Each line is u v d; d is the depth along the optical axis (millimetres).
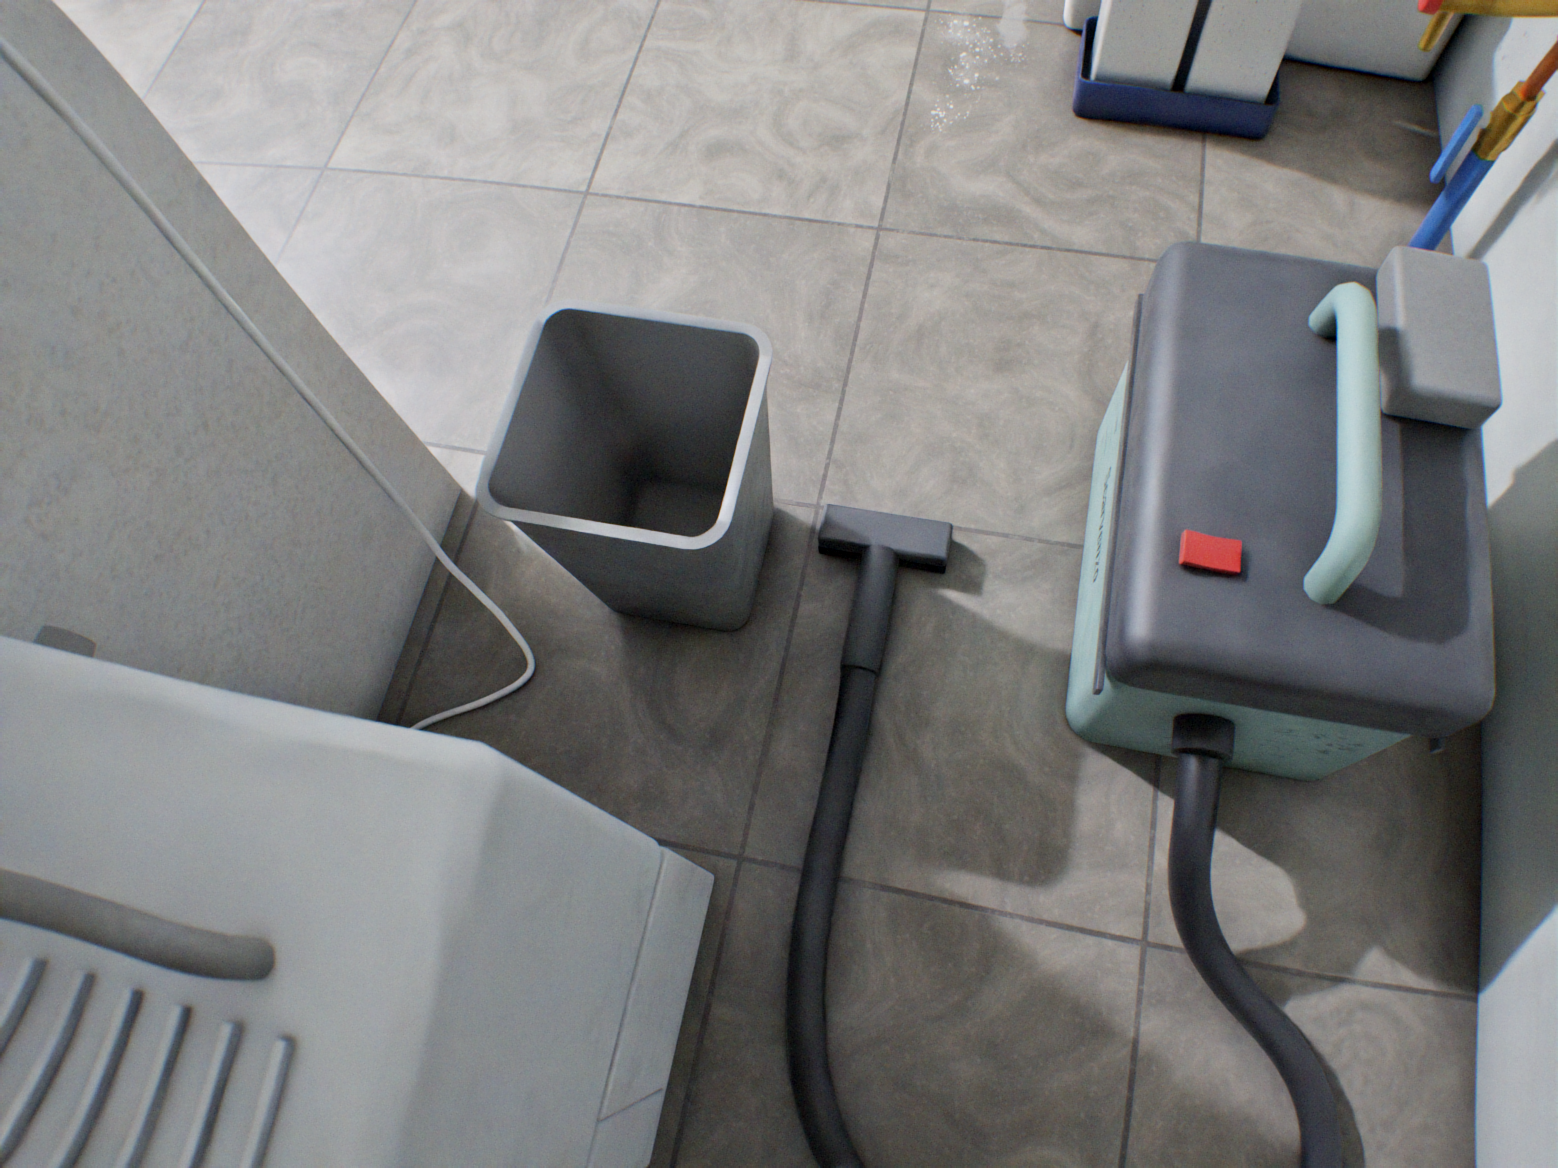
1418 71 1037
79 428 505
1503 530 810
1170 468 630
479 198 1069
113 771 330
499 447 672
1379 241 979
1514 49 886
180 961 274
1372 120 1040
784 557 892
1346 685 576
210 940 280
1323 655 579
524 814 354
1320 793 787
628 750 834
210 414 606
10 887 281
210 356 597
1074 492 898
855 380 956
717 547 664
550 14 1172
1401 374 608
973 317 974
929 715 829
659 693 851
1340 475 565
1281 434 633
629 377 775
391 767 325
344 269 1045
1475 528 603
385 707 862
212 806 324
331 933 307
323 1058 293
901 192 1036
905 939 766
